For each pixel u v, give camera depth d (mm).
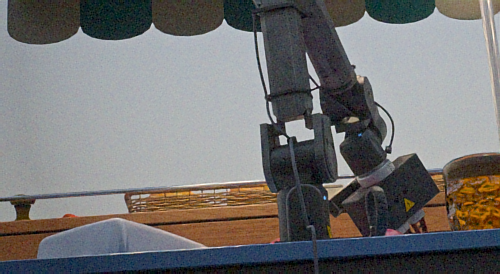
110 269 1520
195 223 2350
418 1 3743
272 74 1678
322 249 1546
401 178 1973
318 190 1597
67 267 1518
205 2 3707
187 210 2356
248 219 2366
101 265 1522
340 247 1549
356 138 1949
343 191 2011
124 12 3683
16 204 2436
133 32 3661
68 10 3676
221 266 1536
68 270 1517
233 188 2442
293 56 1676
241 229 2349
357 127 1943
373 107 1964
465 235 1565
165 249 1652
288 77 1671
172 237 1677
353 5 3728
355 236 2354
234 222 2354
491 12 2427
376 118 2020
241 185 2391
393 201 1959
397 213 1959
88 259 1524
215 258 1534
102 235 1596
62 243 1625
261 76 1681
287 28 1684
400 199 1966
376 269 1551
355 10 3723
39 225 2331
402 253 1552
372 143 1954
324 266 1548
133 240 1606
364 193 1941
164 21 3679
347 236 2353
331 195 2911
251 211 2361
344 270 1548
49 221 2335
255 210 2362
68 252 1611
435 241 1559
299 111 1659
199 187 2384
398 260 1557
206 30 3674
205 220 2352
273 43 1686
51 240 1640
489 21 2424
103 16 3675
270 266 1544
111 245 1585
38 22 3658
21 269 1514
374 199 1754
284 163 1642
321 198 1592
